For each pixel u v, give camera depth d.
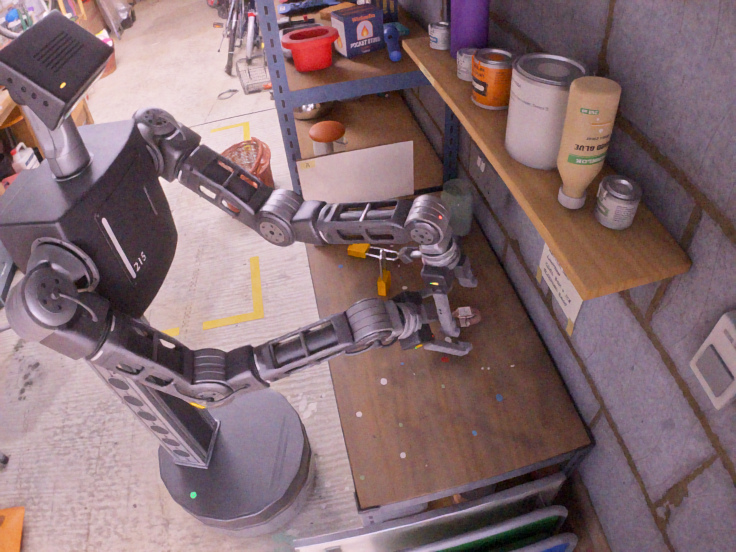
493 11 0.874
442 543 0.812
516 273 1.085
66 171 0.698
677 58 0.453
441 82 0.839
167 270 0.915
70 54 0.595
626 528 0.736
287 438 1.563
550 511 0.830
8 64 0.499
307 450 1.587
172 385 0.782
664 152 0.522
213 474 1.487
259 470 1.491
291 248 2.558
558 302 0.903
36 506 1.635
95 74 0.643
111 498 1.675
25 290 0.587
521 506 0.941
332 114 1.701
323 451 1.790
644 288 0.622
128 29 5.930
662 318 0.591
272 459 1.515
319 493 1.676
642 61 0.514
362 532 0.856
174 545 1.549
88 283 0.715
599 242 0.542
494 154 0.674
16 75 0.509
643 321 0.637
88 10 5.220
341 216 0.889
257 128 3.456
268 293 2.357
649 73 0.508
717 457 0.497
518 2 0.764
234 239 2.645
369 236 0.868
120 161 0.740
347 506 1.636
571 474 0.955
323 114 1.686
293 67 1.174
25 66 0.520
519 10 0.770
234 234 2.674
